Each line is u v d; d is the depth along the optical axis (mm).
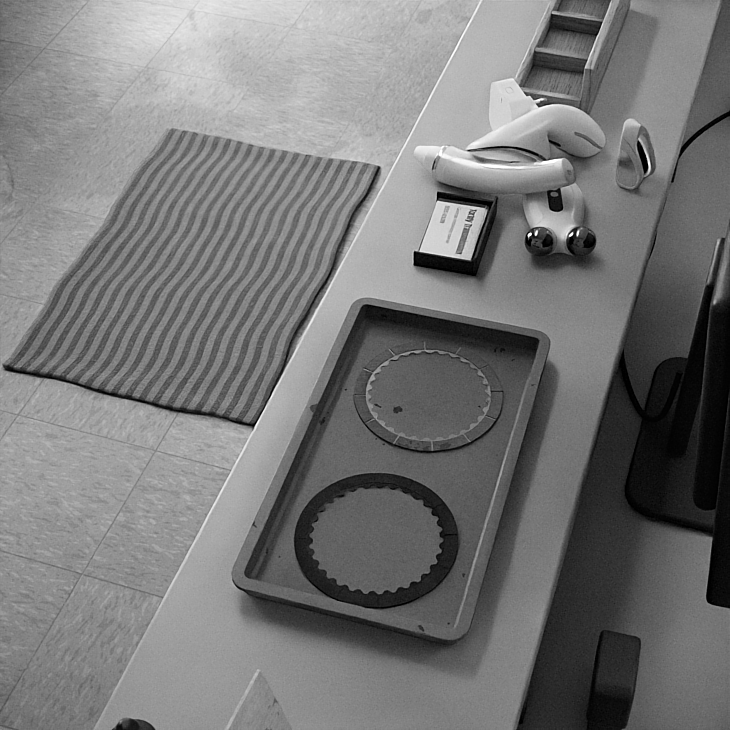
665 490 1247
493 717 927
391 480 1074
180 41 3535
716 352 939
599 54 1396
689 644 1141
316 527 1043
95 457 2496
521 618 984
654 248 1514
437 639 947
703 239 1523
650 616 1162
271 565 1018
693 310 1439
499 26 1574
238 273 2854
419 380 1155
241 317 2755
